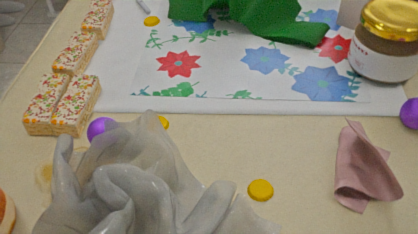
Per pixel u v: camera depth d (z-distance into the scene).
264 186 0.476
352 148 0.502
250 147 0.527
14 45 1.957
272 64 0.646
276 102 0.584
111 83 0.629
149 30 0.733
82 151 0.533
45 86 0.588
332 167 0.499
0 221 0.414
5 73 1.801
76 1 0.824
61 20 0.774
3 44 1.922
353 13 0.688
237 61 0.655
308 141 0.531
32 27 2.068
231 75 0.631
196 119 0.568
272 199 0.470
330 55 0.658
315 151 0.518
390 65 0.566
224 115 0.571
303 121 0.557
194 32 0.721
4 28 2.071
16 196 0.487
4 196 0.438
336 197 0.459
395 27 0.535
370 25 0.552
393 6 0.574
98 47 0.700
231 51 0.676
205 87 0.612
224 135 0.544
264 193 0.469
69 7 0.809
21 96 0.618
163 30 0.729
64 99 0.564
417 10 0.566
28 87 0.632
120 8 0.793
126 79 0.635
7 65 1.843
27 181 0.502
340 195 0.464
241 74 0.630
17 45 1.956
